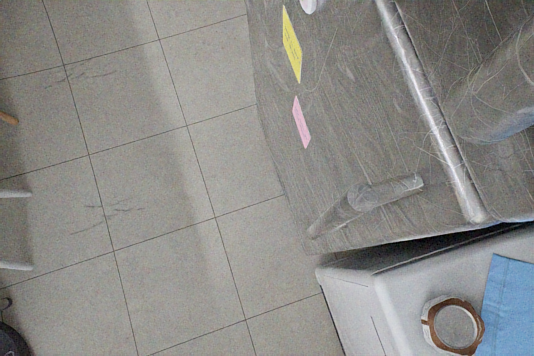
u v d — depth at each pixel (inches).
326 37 15.45
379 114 12.63
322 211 29.11
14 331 54.66
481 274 21.90
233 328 54.99
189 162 59.82
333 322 51.90
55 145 60.33
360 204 10.50
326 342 54.62
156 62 63.11
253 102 61.79
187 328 55.00
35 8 64.75
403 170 12.18
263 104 45.57
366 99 13.32
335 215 12.88
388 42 10.59
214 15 64.78
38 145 60.32
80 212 58.28
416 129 10.51
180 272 56.52
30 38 63.76
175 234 57.61
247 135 60.70
